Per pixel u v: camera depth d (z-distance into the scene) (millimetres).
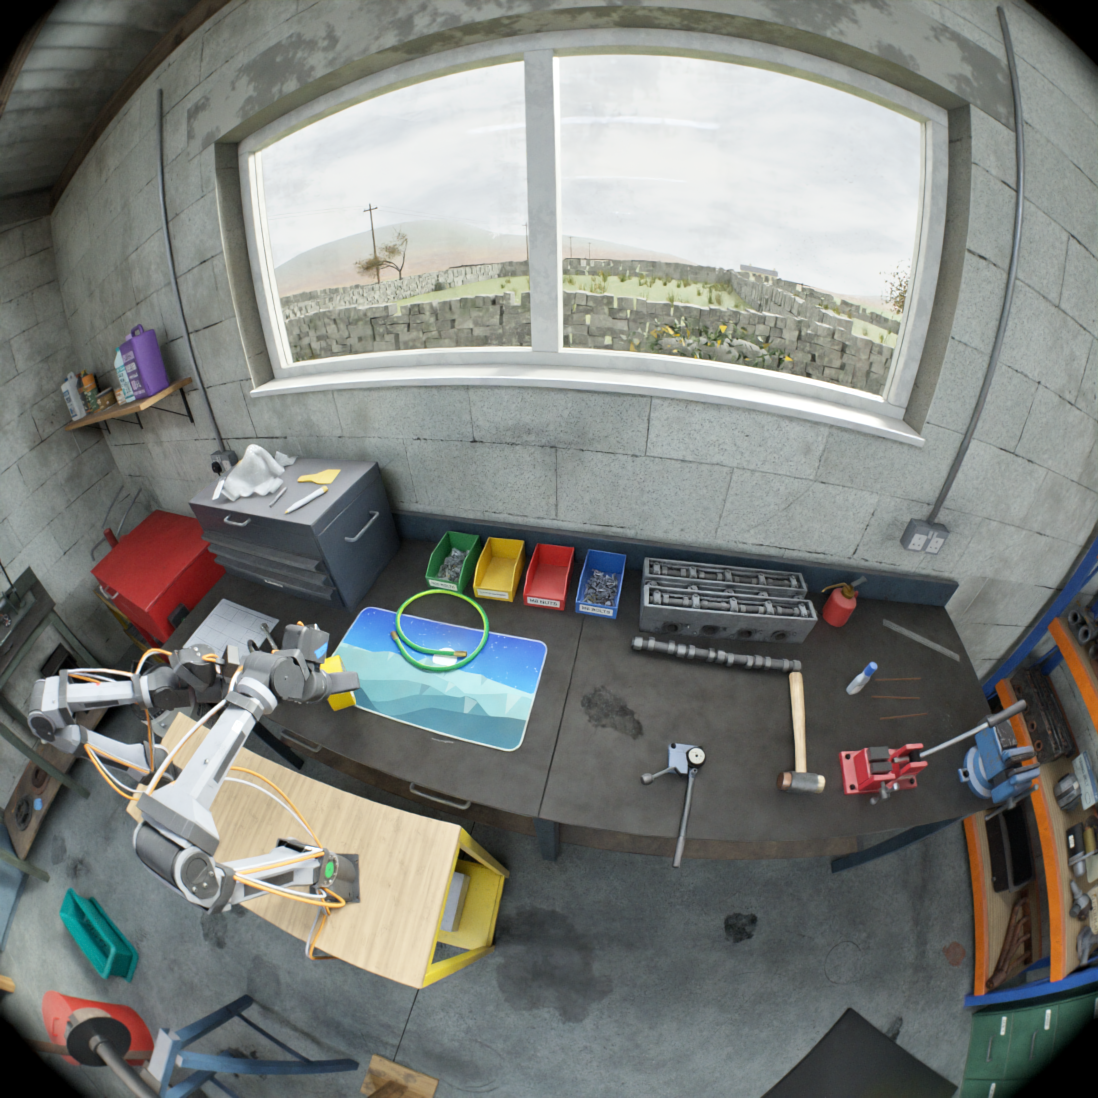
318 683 508
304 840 542
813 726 721
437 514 1204
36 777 728
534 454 1040
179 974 498
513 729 772
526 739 758
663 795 651
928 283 569
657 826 604
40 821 570
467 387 960
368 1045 547
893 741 646
